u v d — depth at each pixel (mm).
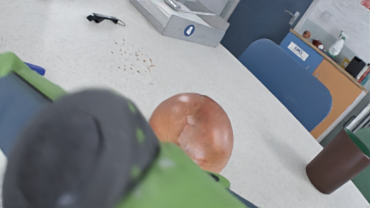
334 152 288
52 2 349
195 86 363
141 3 552
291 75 739
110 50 319
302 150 385
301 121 691
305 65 1770
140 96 269
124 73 290
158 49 406
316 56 1699
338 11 1857
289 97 733
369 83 1670
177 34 497
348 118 1810
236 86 460
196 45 541
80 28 326
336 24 1880
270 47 807
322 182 297
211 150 156
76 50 277
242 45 2702
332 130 1918
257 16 2541
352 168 268
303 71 712
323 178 296
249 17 2624
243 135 319
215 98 366
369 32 1653
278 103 520
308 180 313
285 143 370
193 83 368
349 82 1504
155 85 305
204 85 384
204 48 555
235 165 256
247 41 2649
